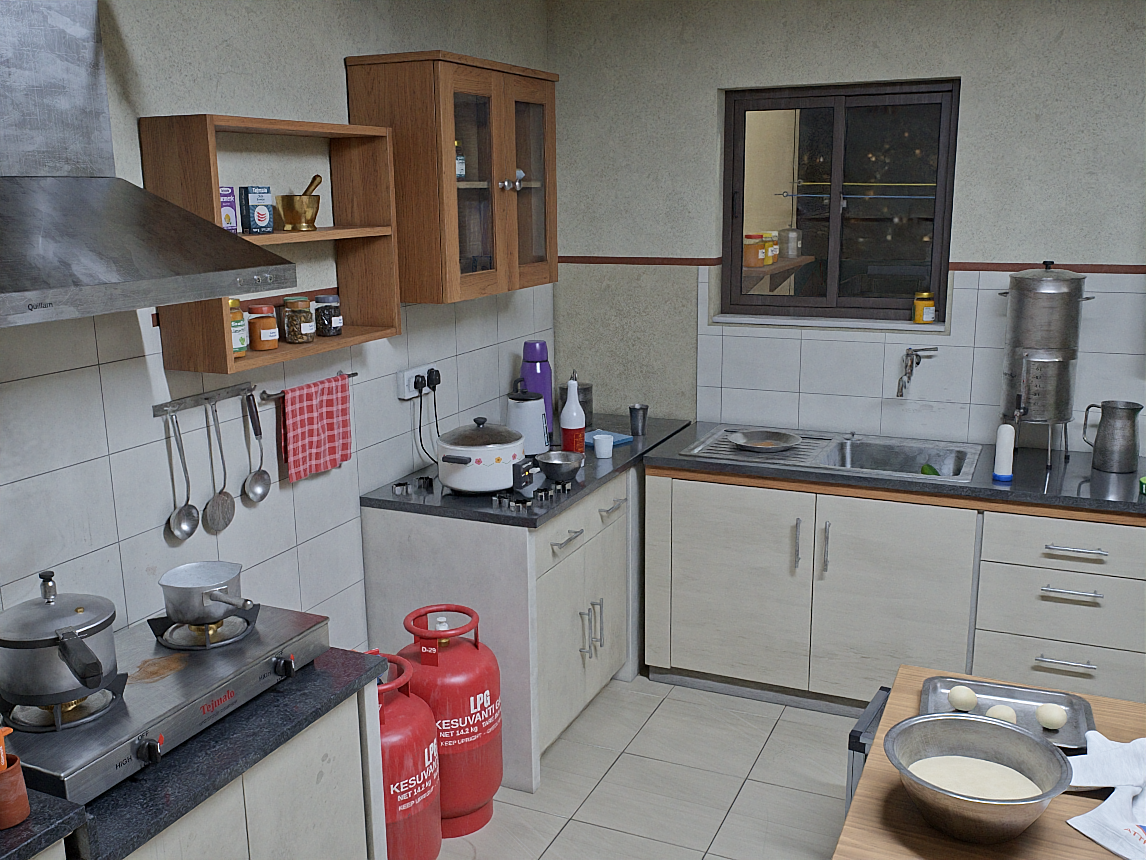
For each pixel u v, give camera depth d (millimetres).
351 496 3191
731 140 4022
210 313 2385
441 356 3594
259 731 2038
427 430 3551
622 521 3727
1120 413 3349
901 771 1531
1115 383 3561
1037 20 3442
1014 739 1645
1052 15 3422
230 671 2065
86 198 1900
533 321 4203
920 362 3803
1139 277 3468
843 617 3523
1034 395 3403
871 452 3807
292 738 2139
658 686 3873
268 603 2884
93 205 1896
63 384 2231
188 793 1832
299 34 2826
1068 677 3268
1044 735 1825
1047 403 3398
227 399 2678
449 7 3481
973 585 3350
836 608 3527
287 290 2864
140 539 2456
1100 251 3505
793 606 3587
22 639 1794
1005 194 3586
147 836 1743
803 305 4048
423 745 2615
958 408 3783
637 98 4034
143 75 2366
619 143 4100
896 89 3750
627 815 3083
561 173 4223
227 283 1994
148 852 1807
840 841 1541
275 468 2866
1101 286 3518
